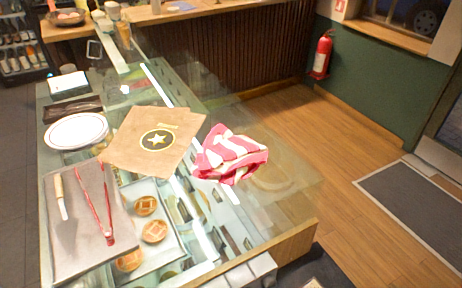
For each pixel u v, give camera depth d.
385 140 2.802
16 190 2.386
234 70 3.069
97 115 0.944
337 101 3.239
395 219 2.117
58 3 3.407
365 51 2.732
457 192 2.302
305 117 3.112
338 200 2.259
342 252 1.929
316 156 2.644
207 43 2.762
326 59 3.066
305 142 2.796
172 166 0.800
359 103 2.987
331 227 2.076
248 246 1.230
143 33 2.415
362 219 2.123
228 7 2.441
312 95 3.454
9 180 2.473
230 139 0.813
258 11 2.802
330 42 2.965
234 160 0.761
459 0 1.957
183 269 1.129
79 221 0.667
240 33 2.847
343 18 2.843
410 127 2.564
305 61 3.486
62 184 0.732
